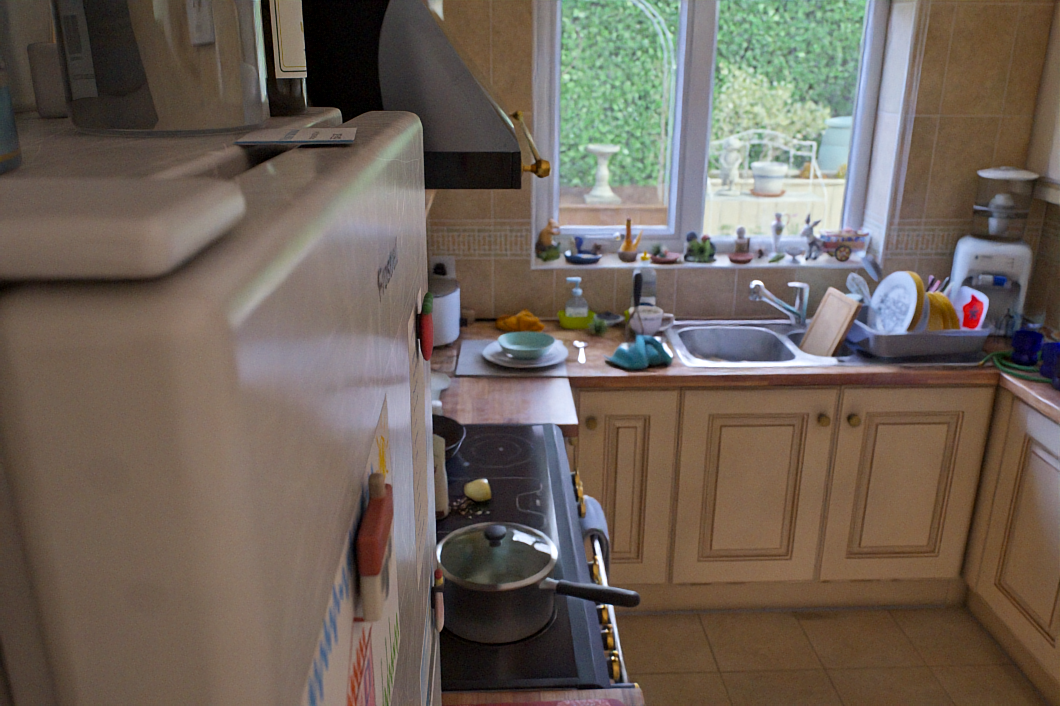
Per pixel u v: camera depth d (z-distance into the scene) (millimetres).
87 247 163
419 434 624
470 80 1155
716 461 2779
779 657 2808
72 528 181
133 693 195
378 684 394
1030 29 2933
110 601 187
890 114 3087
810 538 2883
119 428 175
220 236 217
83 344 169
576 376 2624
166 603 188
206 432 178
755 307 3203
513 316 3046
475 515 1817
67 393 172
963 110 3009
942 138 3037
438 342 2827
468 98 1131
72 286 174
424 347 600
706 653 2824
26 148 384
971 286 3068
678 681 2697
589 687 1335
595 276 3134
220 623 192
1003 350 2881
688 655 2814
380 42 1202
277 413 215
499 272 3111
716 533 2860
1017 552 2656
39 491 179
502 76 2896
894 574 2945
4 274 165
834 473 2808
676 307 3187
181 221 174
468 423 2278
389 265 452
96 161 343
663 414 2711
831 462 2799
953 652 2839
